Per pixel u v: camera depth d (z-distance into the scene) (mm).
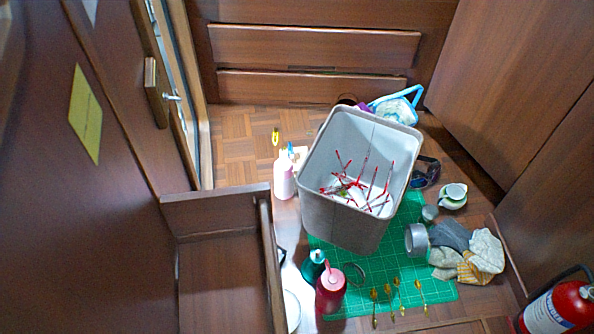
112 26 605
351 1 1501
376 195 1691
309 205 1391
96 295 430
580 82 1133
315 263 1454
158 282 685
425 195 1706
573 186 1177
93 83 498
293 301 1466
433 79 1641
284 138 1839
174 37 1476
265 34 1598
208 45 1673
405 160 1550
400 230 1620
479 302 1486
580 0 1050
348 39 1606
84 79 467
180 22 1449
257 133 1849
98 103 506
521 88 1304
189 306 797
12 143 311
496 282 1525
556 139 1219
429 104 1723
